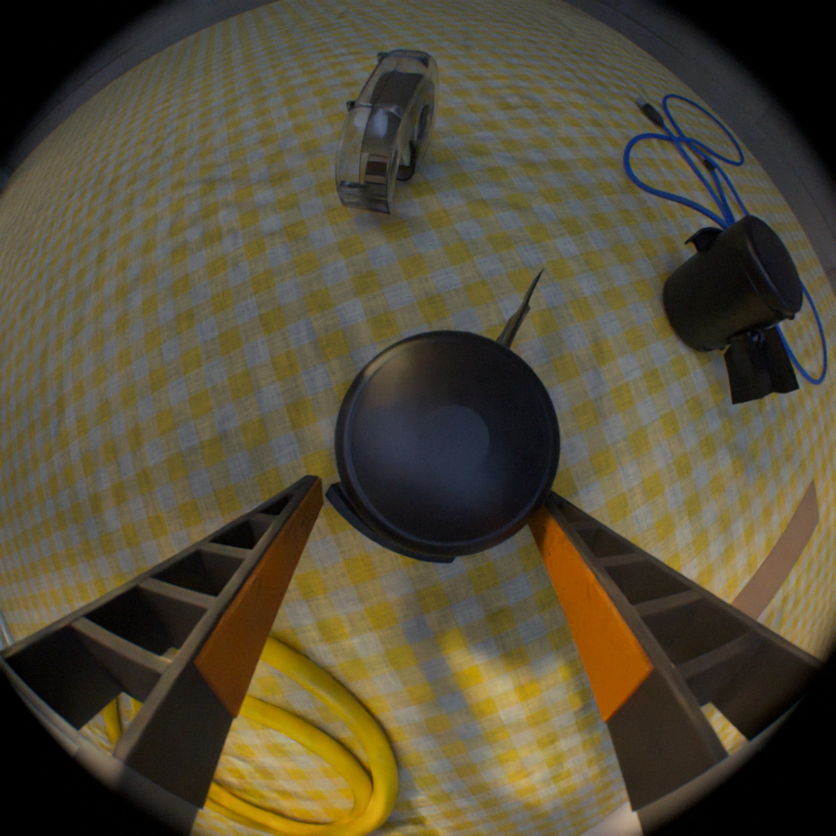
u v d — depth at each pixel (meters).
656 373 0.160
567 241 0.171
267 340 0.161
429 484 0.072
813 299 0.177
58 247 0.176
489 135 0.184
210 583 0.061
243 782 0.119
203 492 0.150
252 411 0.156
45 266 0.173
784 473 0.152
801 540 0.143
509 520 0.073
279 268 0.167
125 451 0.152
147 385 0.158
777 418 0.158
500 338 0.131
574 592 0.060
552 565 0.074
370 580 0.145
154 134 0.193
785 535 0.144
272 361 0.159
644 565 0.057
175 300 0.165
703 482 0.152
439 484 0.072
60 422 0.154
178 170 0.182
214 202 0.175
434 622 0.143
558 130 0.187
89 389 0.157
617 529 0.149
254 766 0.123
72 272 0.171
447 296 0.165
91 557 0.142
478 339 0.079
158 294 0.166
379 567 0.146
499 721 0.133
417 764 0.128
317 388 0.158
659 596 0.052
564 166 0.181
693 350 0.163
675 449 0.155
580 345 0.162
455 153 0.180
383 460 0.073
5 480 0.146
